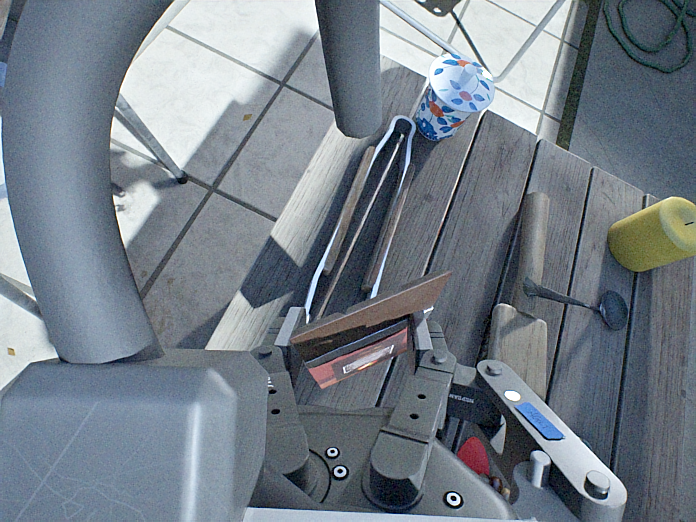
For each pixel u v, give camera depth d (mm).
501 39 1545
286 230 438
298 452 96
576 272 504
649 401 463
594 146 1457
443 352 149
